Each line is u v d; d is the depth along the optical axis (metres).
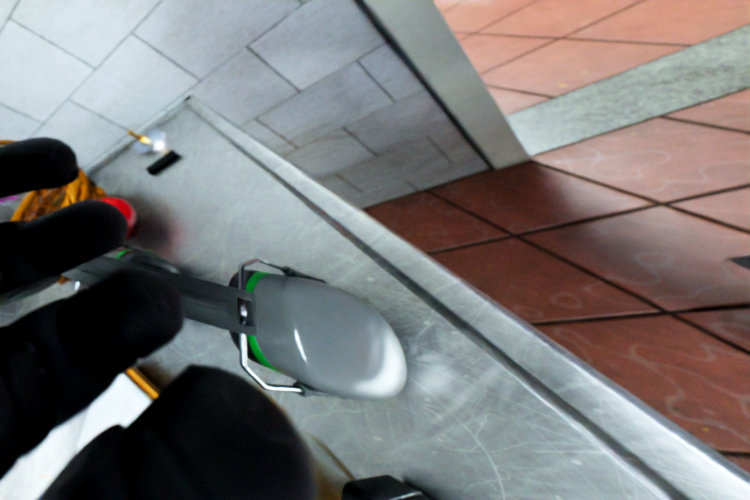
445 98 0.534
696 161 0.510
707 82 0.545
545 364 0.138
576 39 0.713
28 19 0.454
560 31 0.744
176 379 0.056
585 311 0.511
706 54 0.562
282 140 0.645
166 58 0.500
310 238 0.255
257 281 0.189
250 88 0.542
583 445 0.125
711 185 0.489
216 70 0.514
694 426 0.404
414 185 0.761
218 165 0.396
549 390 0.134
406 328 0.183
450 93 0.525
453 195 0.724
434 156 0.672
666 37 0.611
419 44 0.457
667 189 0.516
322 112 0.581
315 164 0.706
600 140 0.601
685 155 0.521
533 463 0.131
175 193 0.433
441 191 0.745
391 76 0.514
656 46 0.614
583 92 0.655
